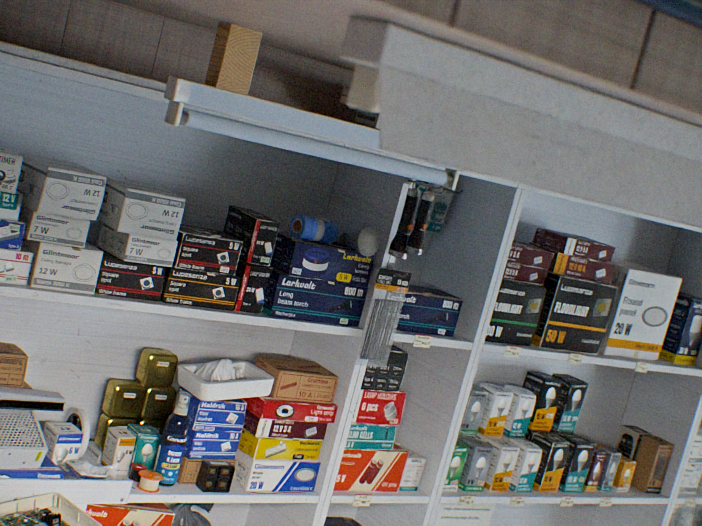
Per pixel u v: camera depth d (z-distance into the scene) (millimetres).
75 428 2370
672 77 969
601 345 3159
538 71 1065
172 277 2303
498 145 1040
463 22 827
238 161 2572
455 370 2834
